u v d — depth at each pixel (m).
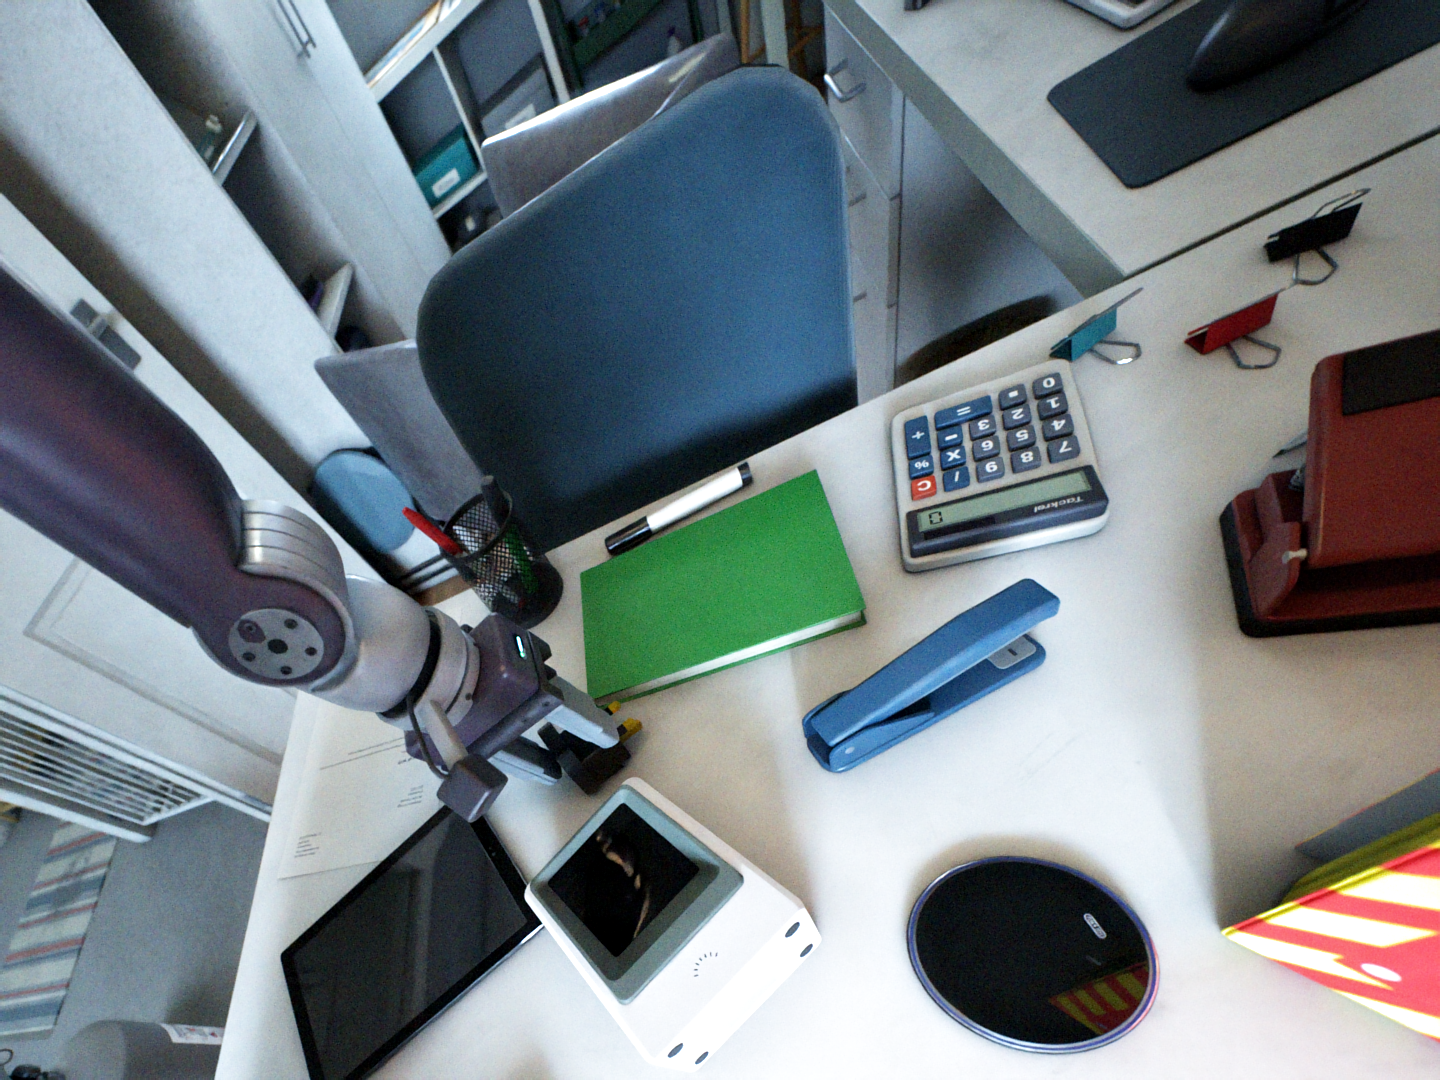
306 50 1.484
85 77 0.988
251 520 0.236
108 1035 0.860
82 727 1.259
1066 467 0.358
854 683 0.383
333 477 1.583
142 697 1.281
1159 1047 0.253
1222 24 0.407
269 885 0.600
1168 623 0.312
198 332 1.323
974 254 0.930
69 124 1.035
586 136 1.089
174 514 0.195
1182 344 0.366
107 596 1.194
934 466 0.402
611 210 0.436
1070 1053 0.261
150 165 1.084
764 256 0.450
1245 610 0.291
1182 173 0.413
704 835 0.328
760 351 0.511
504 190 1.294
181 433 0.197
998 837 0.311
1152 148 0.430
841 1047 0.308
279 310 1.290
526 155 1.204
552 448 0.617
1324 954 0.220
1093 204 0.439
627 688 0.452
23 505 0.180
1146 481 0.345
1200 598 0.309
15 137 1.048
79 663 1.179
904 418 0.430
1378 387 0.245
